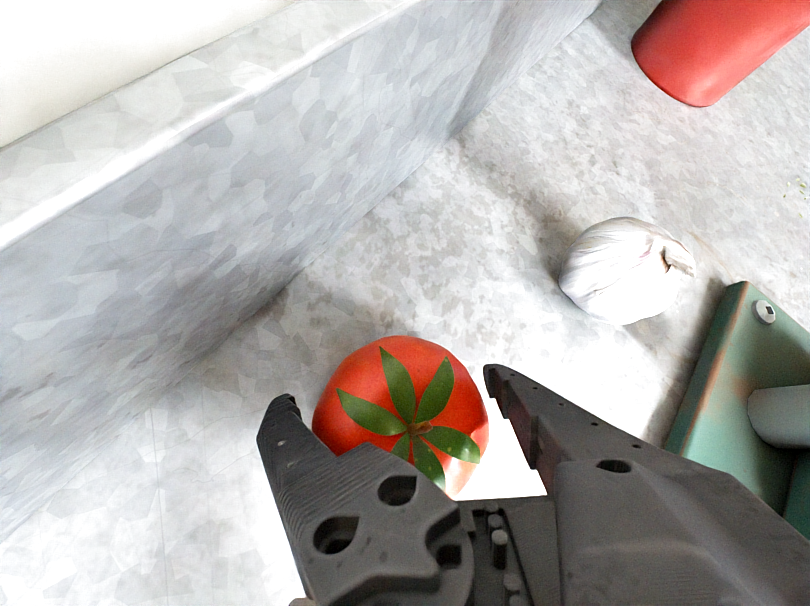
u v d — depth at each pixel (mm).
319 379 135
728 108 262
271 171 82
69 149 51
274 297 141
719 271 203
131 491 112
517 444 144
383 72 91
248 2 67
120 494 111
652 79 248
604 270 142
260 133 70
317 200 112
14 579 99
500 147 196
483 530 51
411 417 97
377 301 151
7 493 85
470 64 135
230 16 66
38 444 82
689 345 181
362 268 154
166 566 108
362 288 151
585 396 158
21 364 62
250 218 88
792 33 205
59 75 52
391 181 158
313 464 75
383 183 151
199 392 125
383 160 133
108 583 103
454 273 163
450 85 134
